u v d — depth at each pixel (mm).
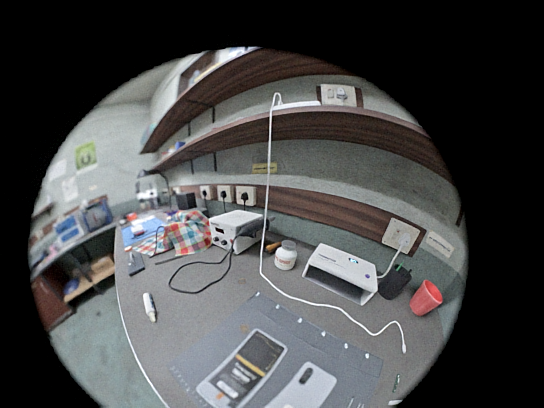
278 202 514
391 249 302
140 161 1138
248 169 530
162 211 1084
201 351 184
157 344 182
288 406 100
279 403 107
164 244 458
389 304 237
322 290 311
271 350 185
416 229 192
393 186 218
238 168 560
